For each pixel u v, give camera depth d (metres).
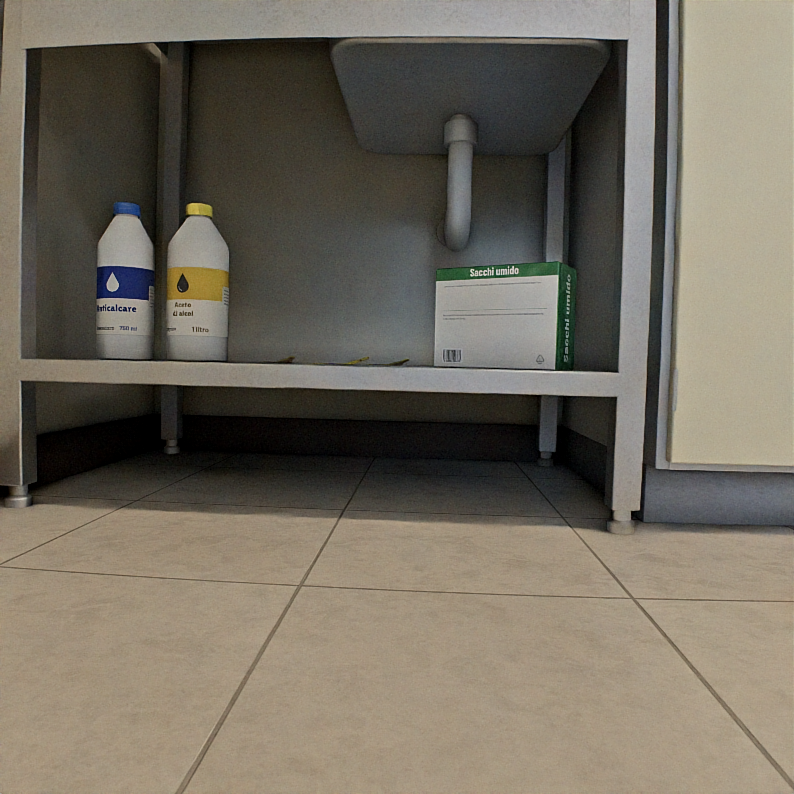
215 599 0.526
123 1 0.747
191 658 0.419
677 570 0.629
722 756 0.318
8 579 0.550
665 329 0.767
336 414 1.363
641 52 0.731
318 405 1.365
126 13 0.748
